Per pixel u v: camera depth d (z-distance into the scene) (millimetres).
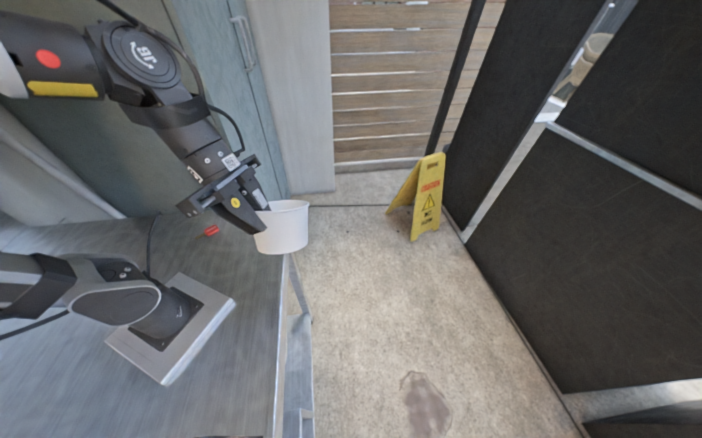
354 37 1490
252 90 1020
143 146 662
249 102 965
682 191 627
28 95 174
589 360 900
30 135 597
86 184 727
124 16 189
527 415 976
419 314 1285
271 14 1149
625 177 740
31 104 550
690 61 603
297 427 575
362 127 1964
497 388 1043
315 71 1362
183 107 228
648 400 1011
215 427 301
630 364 776
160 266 480
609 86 770
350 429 946
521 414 978
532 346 1154
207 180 266
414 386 1049
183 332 374
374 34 1493
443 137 2151
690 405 897
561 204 945
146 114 224
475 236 1502
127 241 529
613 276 797
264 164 1125
